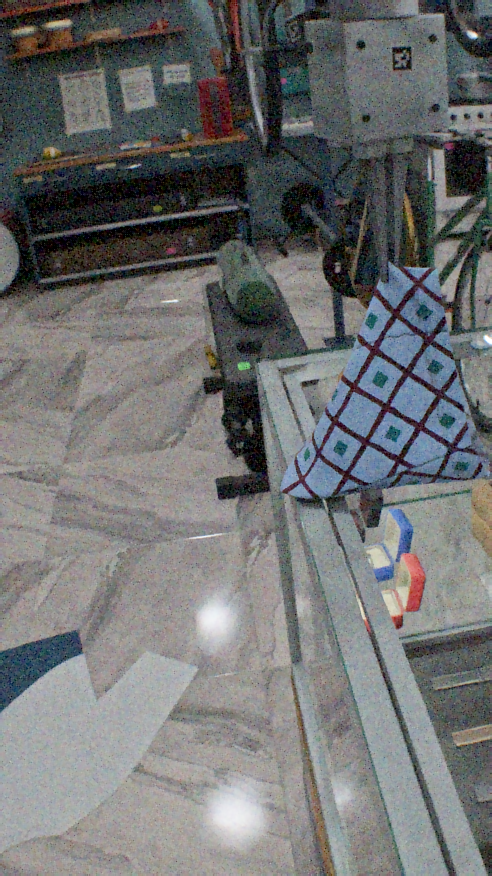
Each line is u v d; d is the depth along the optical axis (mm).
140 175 4802
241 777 1573
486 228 5084
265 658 1894
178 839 1443
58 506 2643
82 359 3866
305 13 581
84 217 4937
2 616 2137
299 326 3923
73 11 4777
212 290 3135
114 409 3293
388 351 658
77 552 2388
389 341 656
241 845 1418
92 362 3812
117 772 1606
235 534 2387
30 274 5517
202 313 4273
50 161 4748
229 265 2879
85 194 5305
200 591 2159
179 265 5124
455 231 5074
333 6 529
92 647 1991
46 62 4904
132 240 5002
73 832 1473
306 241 5432
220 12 3132
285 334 2602
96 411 3296
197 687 1829
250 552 2296
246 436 2787
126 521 2516
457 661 815
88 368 3747
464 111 4733
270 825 1455
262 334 2626
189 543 2371
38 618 2117
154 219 4930
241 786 1551
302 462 730
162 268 5120
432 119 570
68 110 5061
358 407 677
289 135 4848
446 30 4745
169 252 5059
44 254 5005
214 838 1439
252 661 1890
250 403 3050
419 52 540
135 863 1397
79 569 2307
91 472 2830
